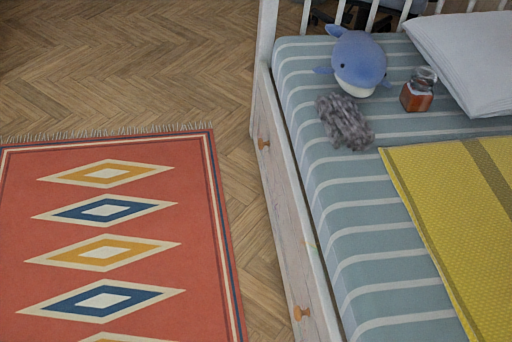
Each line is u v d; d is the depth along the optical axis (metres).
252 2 2.246
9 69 1.807
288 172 1.117
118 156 1.546
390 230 0.903
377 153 1.036
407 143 1.063
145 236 1.353
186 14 2.140
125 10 2.129
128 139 1.599
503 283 0.832
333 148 1.037
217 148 1.607
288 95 1.188
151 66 1.876
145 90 1.779
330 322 0.880
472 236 0.894
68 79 1.792
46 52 1.891
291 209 1.104
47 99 1.711
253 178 1.530
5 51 1.878
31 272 1.257
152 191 1.461
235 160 1.576
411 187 0.963
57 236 1.334
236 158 1.583
